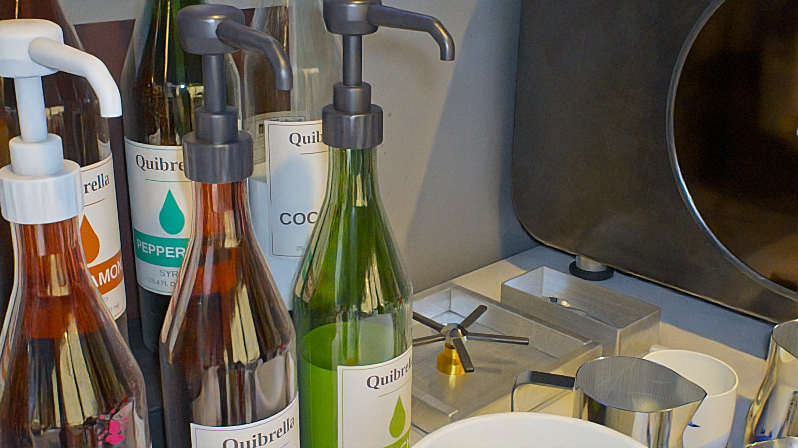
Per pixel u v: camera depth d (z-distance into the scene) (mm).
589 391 676
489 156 1073
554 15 961
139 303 678
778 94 804
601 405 613
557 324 926
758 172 834
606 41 922
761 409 715
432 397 763
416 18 484
